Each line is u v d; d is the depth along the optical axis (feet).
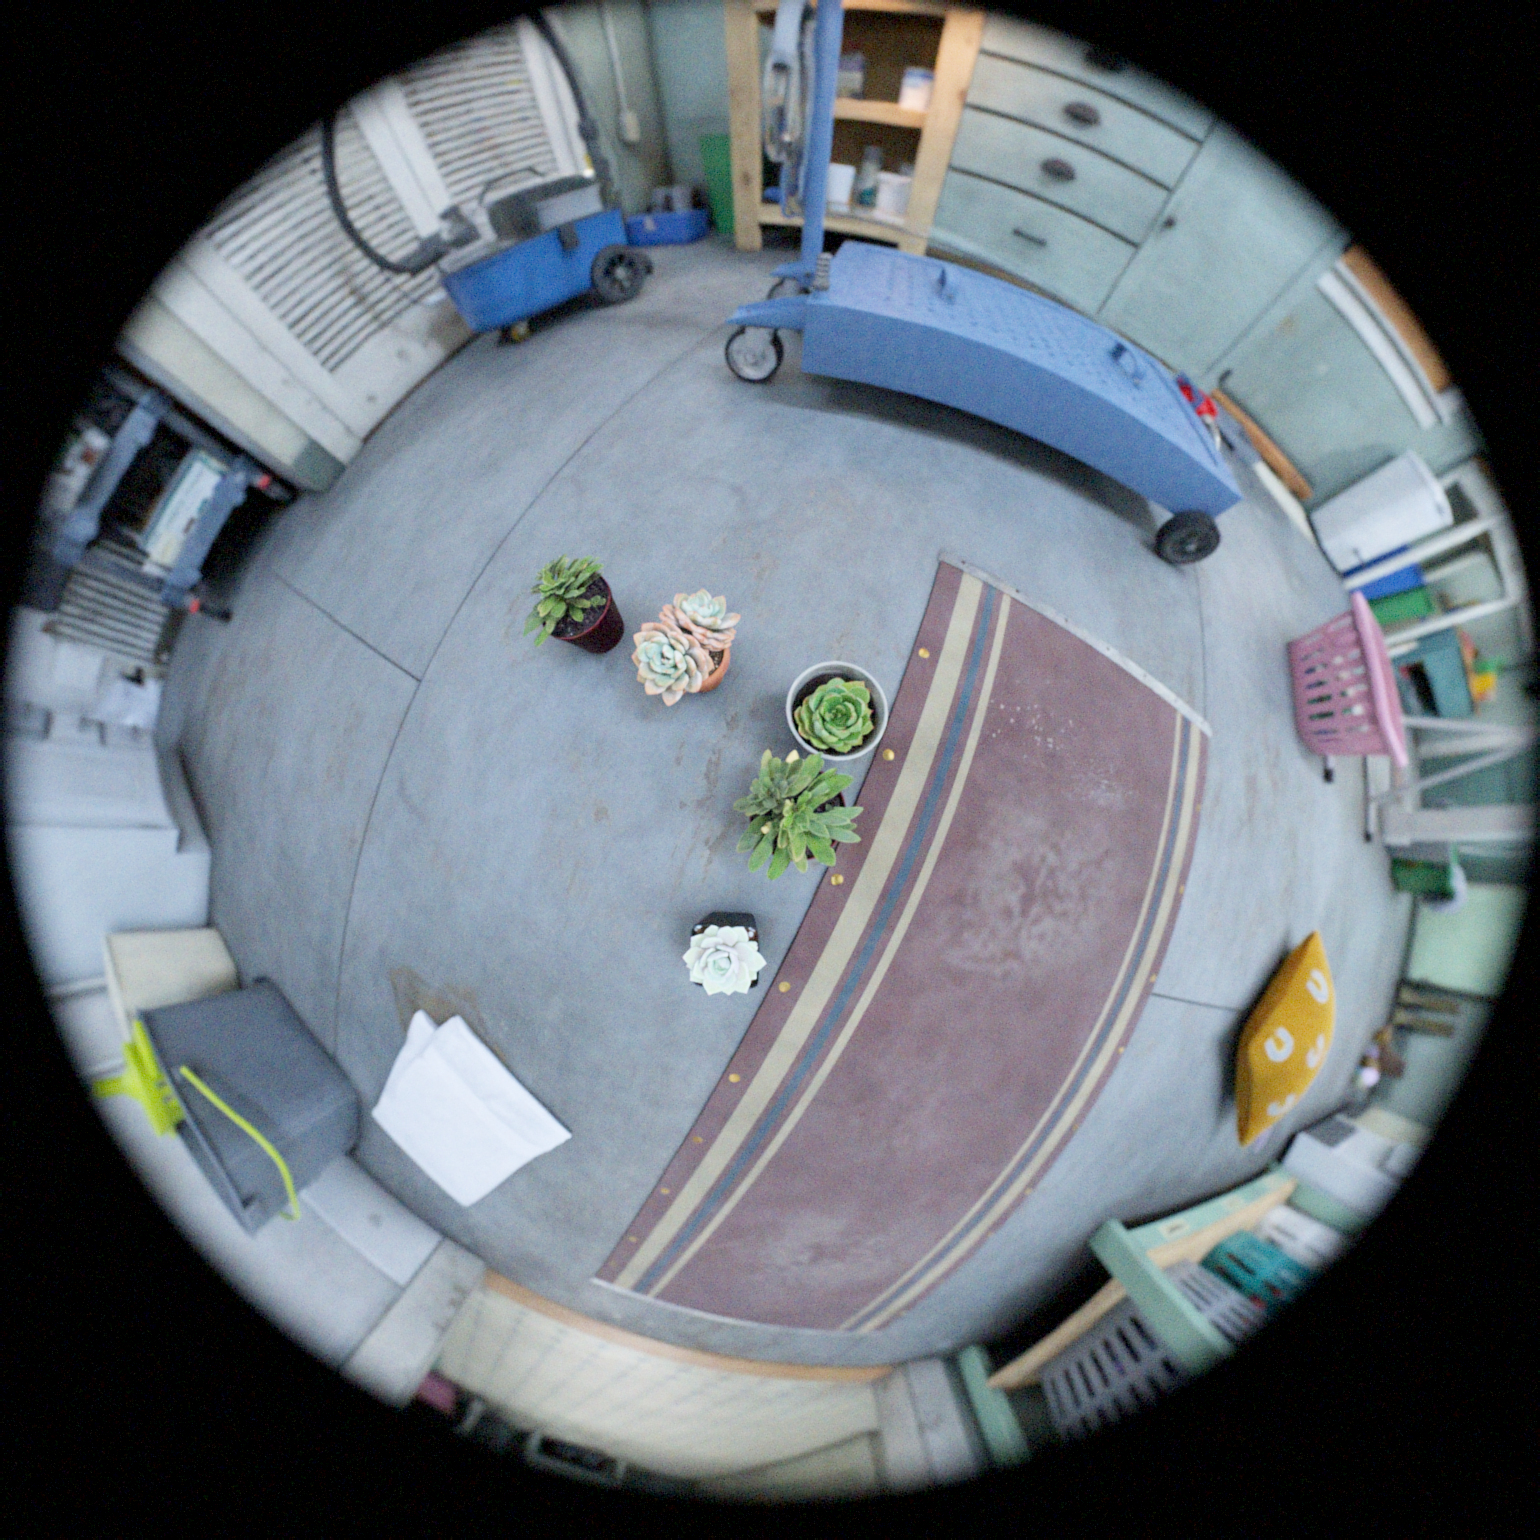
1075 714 1.244
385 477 1.541
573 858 1.155
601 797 1.193
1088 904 1.114
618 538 1.371
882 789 1.192
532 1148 0.874
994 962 1.085
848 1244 0.815
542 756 1.214
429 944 1.071
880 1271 0.756
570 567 1.020
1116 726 1.239
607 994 1.072
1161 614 1.367
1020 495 1.458
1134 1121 0.890
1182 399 1.019
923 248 1.718
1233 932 1.063
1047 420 1.139
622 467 1.450
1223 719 1.273
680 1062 1.031
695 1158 0.931
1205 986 1.019
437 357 1.745
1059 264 1.295
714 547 1.359
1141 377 0.943
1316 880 1.075
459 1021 0.999
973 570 1.339
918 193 1.191
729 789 1.202
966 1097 0.980
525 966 1.079
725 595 1.321
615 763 1.213
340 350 0.976
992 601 1.320
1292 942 1.009
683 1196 0.882
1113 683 1.272
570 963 1.089
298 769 1.180
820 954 1.098
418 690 1.256
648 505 1.402
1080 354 1.005
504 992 1.054
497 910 1.112
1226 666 1.333
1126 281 1.087
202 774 1.139
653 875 1.151
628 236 2.193
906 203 1.412
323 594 1.374
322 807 1.151
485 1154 0.823
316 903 1.061
